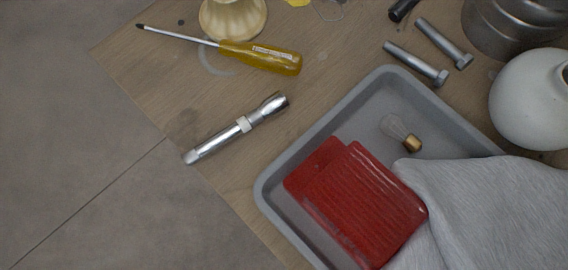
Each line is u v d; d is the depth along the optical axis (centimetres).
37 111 134.6
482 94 46.1
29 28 144.9
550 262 38.0
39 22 145.6
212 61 48.1
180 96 46.7
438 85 45.3
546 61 38.2
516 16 40.9
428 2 50.1
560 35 43.0
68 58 140.7
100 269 118.2
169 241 120.3
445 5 49.9
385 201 42.1
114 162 128.4
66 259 119.3
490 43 45.9
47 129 132.4
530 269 37.7
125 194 125.1
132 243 120.4
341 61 47.8
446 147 43.8
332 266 39.9
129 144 130.2
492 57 47.3
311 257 38.4
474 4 45.6
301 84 46.9
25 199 125.2
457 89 46.3
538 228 38.8
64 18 146.0
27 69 139.7
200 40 47.1
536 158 43.6
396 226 41.3
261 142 44.8
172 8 50.6
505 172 39.5
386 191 42.4
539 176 39.3
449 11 49.6
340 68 47.5
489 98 41.8
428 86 46.5
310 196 42.4
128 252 119.6
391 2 50.2
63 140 131.1
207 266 117.9
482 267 35.1
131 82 47.4
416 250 36.7
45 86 137.4
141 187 125.7
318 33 49.0
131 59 48.4
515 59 39.8
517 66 38.9
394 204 42.0
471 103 45.7
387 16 49.6
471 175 38.8
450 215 35.8
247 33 48.1
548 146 38.5
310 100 46.2
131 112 133.8
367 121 44.9
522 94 37.6
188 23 49.8
